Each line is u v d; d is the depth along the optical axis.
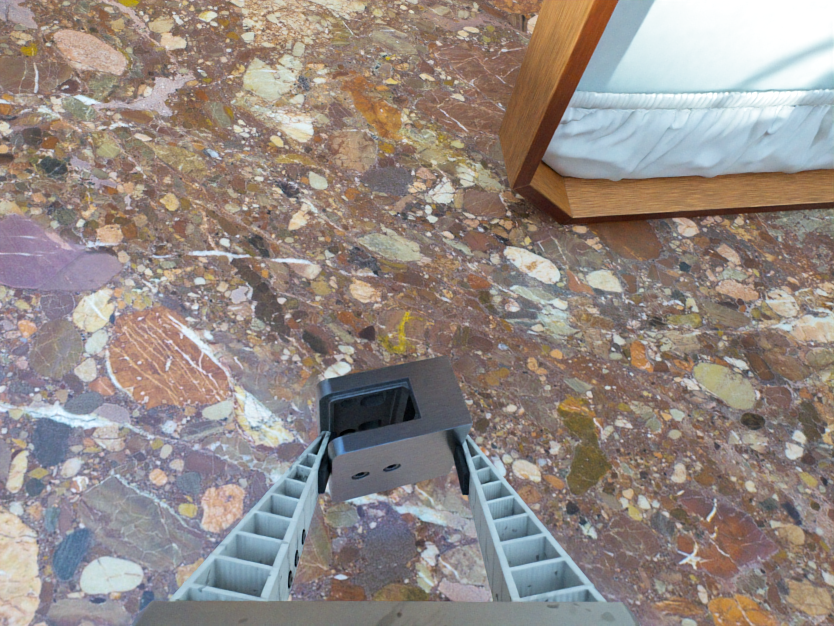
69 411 0.236
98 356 0.246
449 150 0.306
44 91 0.295
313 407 0.246
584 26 0.171
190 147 0.291
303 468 0.161
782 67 0.237
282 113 0.304
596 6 0.164
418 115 0.313
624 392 0.262
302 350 0.255
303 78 0.315
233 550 0.122
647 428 0.257
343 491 0.188
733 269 0.294
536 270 0.283
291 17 0.331
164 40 0.316
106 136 0.288
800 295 0.292
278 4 0.334
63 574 0.213
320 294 0.267
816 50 0.230
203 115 0.299
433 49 0.332
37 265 0.259
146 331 0.252
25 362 0.242
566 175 0.289
